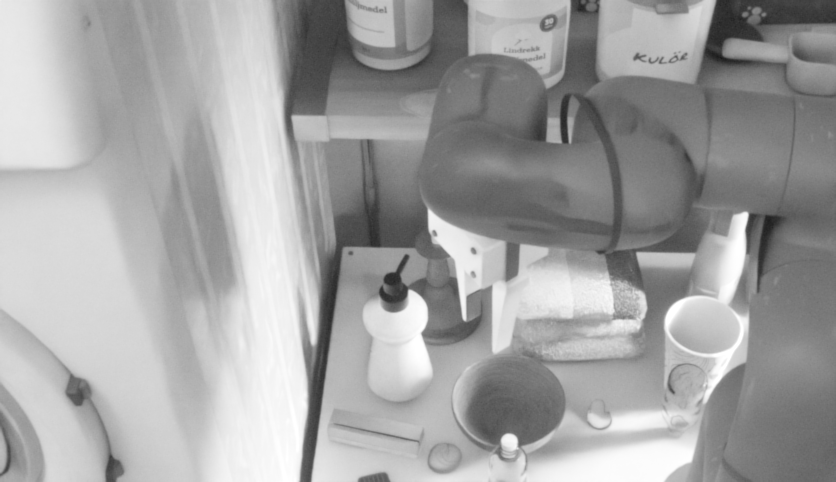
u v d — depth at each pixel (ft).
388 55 3.601
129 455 2.570
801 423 2.393
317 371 4.342
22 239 2.047
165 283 2.242
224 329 2.771
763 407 2.420
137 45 2.073
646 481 3.904
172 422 2.461
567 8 3.396
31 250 2.068
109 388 2.378
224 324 2.771
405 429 3.977
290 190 3.697
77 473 2.510
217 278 2.689
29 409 2.418
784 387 2.359
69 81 1.761
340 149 4.737
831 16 3.732
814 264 2.445
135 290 2.143
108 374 2.341
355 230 5.096
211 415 2.643
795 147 2.322
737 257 4.017
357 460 3.996
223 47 2.709
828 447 2.442
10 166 1.827
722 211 3.761
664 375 4.117
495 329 2.973
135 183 2.039
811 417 2.374
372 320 3.883
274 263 3.414
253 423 3.144
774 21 3.751
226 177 2.763
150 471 2.616
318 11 3.882
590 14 3.829
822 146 2.314
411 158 4.753
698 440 3.265
